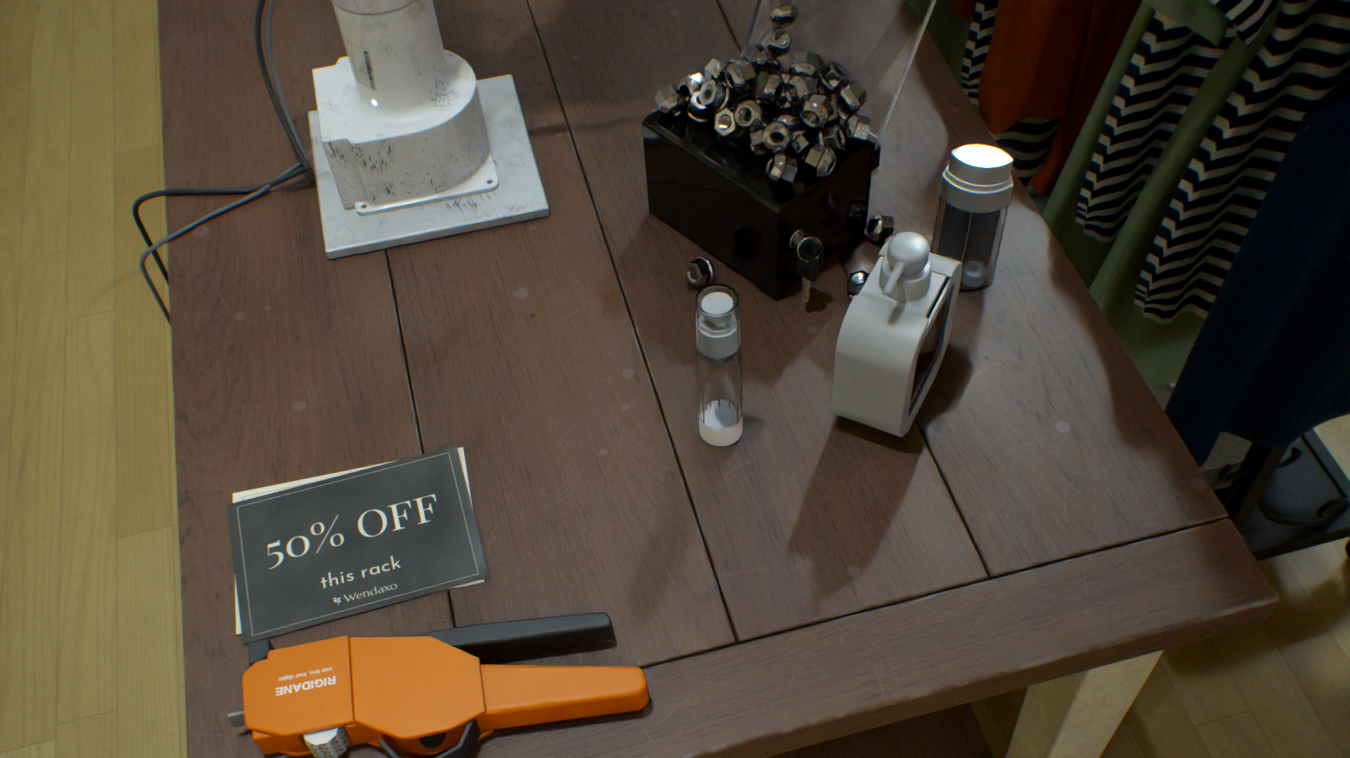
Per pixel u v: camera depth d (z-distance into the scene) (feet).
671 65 4.169
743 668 2.895
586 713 2.798
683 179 3.524
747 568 3.048
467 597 3.024
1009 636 2.923
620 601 3.006
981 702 5.717
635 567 3.059
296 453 3.289
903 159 3.873
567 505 3.170
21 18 8.940
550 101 4.081
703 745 2.790
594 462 3.244
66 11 8.972
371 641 2.835
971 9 5.002
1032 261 3.609
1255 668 5.775
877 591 3.001
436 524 3.138
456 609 3.006
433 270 3.657
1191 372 4.005
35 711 5.828
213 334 3.538
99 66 8.596
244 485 3.234
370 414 3.356
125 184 7.899
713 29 4.274
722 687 2.869
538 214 3.754
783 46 3.482
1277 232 3.499
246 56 4.263
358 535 3.126
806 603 2.988
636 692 2.761
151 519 6.429
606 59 4.198
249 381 3.435
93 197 7.838
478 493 3.199
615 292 3.586
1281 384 4.067
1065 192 4.616
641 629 2.961
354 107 3.639
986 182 3.241
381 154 3.599
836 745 4.767
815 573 3.035
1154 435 3.242
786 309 3.530
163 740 5.726
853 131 3.359
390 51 3.436
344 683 2.777
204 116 4.087
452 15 4.362
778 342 3.461
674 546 3.091
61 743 5.732
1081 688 3.395
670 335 3.487
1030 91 4.657
